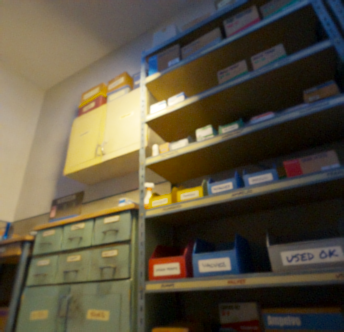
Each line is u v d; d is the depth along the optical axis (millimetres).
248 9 1593
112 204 2089
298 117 1109
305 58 1259
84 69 3308
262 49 1607
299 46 1600
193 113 1616
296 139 1342
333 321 848
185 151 1354
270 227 1402
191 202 1212
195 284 1050
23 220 2657
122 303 1186
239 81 1354
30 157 3117
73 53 3129
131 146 1807
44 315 1399
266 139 1326
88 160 1998
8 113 3053
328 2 1270
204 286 1029
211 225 1581
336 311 854
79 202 2287
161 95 1944
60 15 2692
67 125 2965
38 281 1535
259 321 1144
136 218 1380
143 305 1129
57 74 3417
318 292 1184
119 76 2265
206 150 1402
